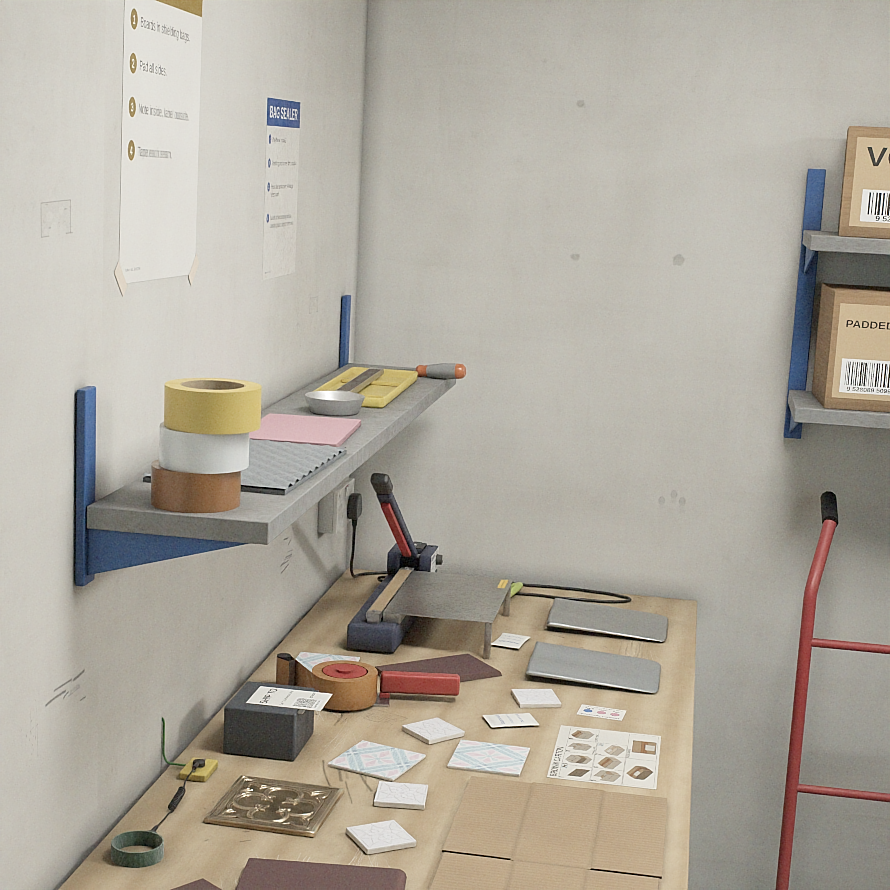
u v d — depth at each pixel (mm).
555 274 3236
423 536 3380
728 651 3311
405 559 3178
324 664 2592
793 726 3063
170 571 2247
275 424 2419
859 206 2869
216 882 1928
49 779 1864
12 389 1678
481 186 3230
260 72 2492
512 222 3232
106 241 1908
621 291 3219
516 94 3186
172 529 1857
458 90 3204
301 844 2044
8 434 1677
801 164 3117
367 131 3250
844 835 3338
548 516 3326
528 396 3289
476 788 2235
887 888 3342
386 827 2088
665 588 3311
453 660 2777
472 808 2166
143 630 2152
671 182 3165
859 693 3280
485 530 3355
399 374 3027
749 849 3378
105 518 1869
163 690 2258
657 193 3173
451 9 3179
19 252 1668
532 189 3214
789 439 3214
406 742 2415
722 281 3182
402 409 2681
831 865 3354
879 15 3045
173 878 1933
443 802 2199
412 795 2196
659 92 3139
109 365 1950
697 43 3110
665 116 3145
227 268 2401
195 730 2427
